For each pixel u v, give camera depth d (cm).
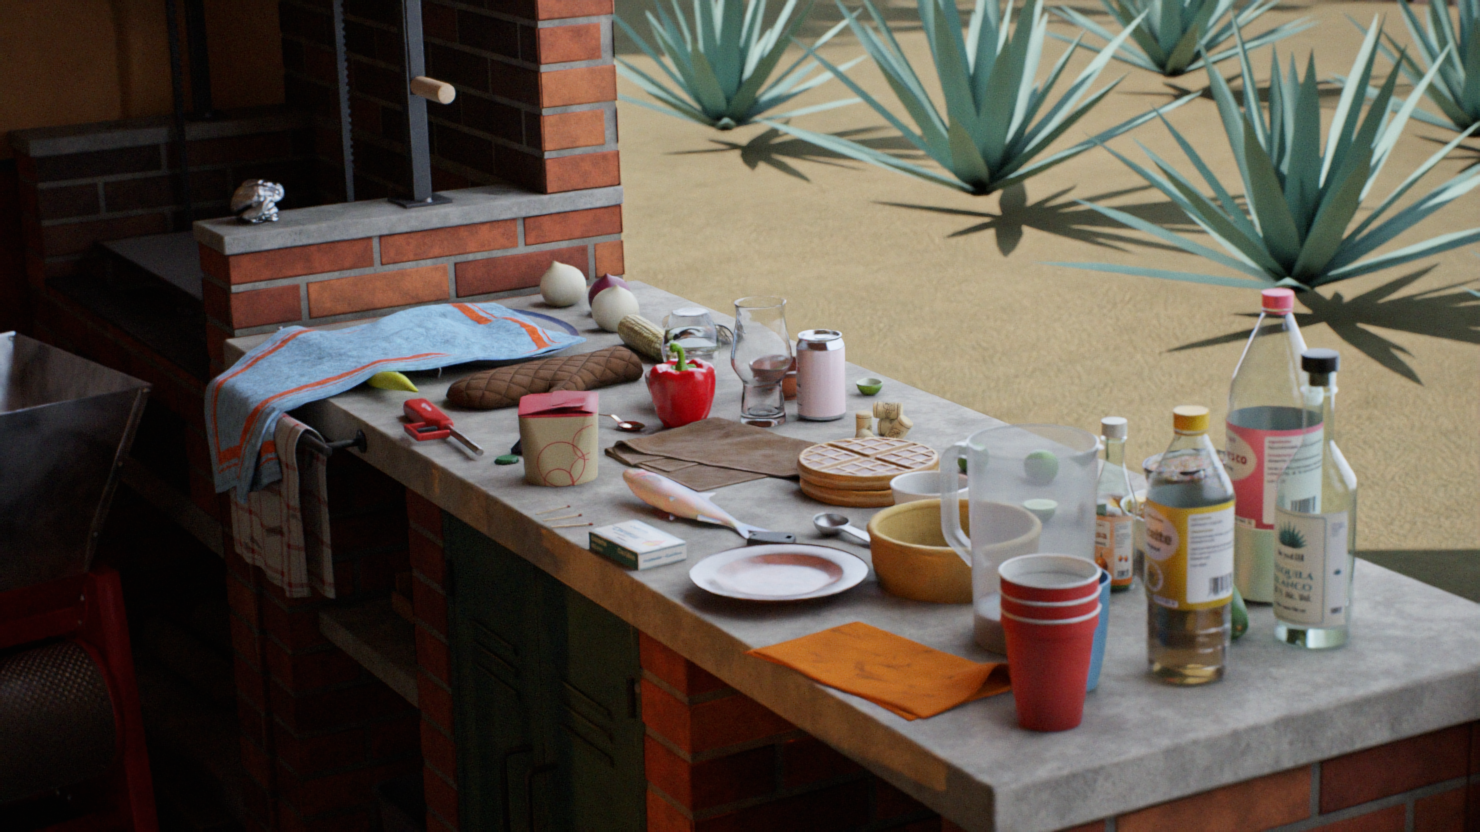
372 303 446.5
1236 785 275.0
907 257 909.8
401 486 442.6
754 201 1008.4
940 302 846.6
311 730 444.7
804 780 328.1
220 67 552.2
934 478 339.5
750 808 325.4
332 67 532.7
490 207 452.2
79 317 513.5
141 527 548.3
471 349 415.8
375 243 444.9
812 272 891.9
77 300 510.6
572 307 450.0
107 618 466.6
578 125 457.5
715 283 880.2
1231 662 287.0
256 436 396.7
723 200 1011.8
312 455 395.9
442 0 482.5
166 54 546.3
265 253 436.0
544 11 450.1
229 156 540.4
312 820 448.4
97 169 528.5
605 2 455.1
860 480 341.1
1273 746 273.1
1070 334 803.3
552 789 356.8
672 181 1050.4
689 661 316.7
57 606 470.9
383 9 505.8
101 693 463.4
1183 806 271.9
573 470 352.9
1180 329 805.5
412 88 432.5
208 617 546.8
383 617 435.3
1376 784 284.2
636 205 1007.0
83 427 447.7
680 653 310.3
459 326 423.5
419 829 428.8
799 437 372.6
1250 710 274.1
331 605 441.6
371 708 448.8
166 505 482.5
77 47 537.6
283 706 447.0
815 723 285.1
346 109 455.0
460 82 480.8
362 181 528.3
